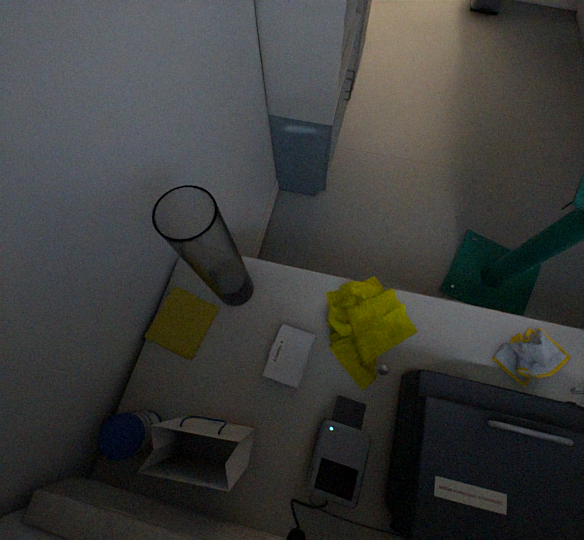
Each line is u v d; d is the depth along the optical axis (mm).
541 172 2069
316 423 737
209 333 816
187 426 593
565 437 557
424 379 643
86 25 474
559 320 1712
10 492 518
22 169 428
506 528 511
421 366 780
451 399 628
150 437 669
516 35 2569
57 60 442
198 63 802
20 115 410
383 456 710
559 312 1729
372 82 2385
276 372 737
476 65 2443
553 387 758
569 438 557
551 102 2295
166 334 808
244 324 824
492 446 554
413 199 2003
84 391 648
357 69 2207
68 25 446
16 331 471
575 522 511
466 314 826
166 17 646
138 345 814
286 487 691
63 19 437
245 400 757
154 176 726
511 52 2494
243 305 842
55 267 514
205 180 991
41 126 441
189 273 877
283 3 1027
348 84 1938
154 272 815
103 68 522
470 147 2150
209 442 722
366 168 2095
